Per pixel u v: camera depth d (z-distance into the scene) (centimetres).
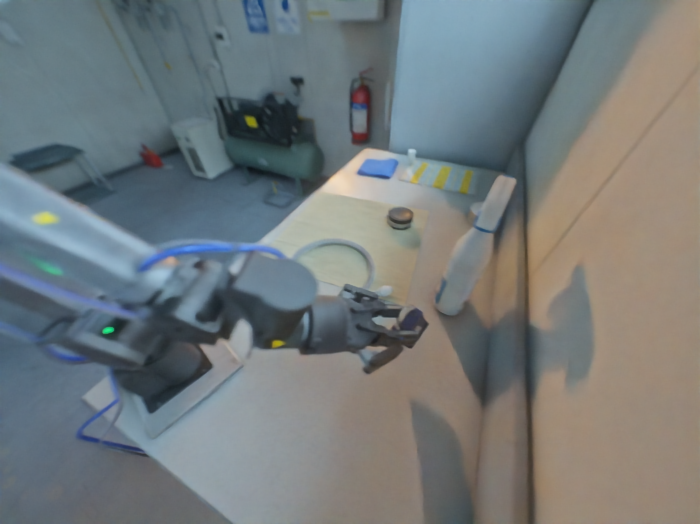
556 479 21.4
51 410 113.2
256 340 25.2
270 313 20.7
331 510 29.6
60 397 117.0
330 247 62.9
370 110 200.5
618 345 19.8
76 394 117.9
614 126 31.5
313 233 67.1
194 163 264.8
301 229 68.4
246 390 39.2
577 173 37.4
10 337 139.2
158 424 35.3
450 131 93.4
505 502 23.8
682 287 16.4
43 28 205.8
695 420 13.3
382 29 163.8
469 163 97.9
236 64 224.2
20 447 103.5
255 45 205.9
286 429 35.5
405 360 42.4
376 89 188.6
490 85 79.9
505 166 93.2
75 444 104.1
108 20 237.0
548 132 60.9
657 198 20.9
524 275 42.7
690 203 17.8
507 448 26.7
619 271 22.3
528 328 36.1
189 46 226.1
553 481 21.6
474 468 32.3
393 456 33.2
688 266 16.4
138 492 93.4
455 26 74.6
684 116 21.0
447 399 38.1
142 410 36.5
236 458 33.2
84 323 26.0
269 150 223.5
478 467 31.9
